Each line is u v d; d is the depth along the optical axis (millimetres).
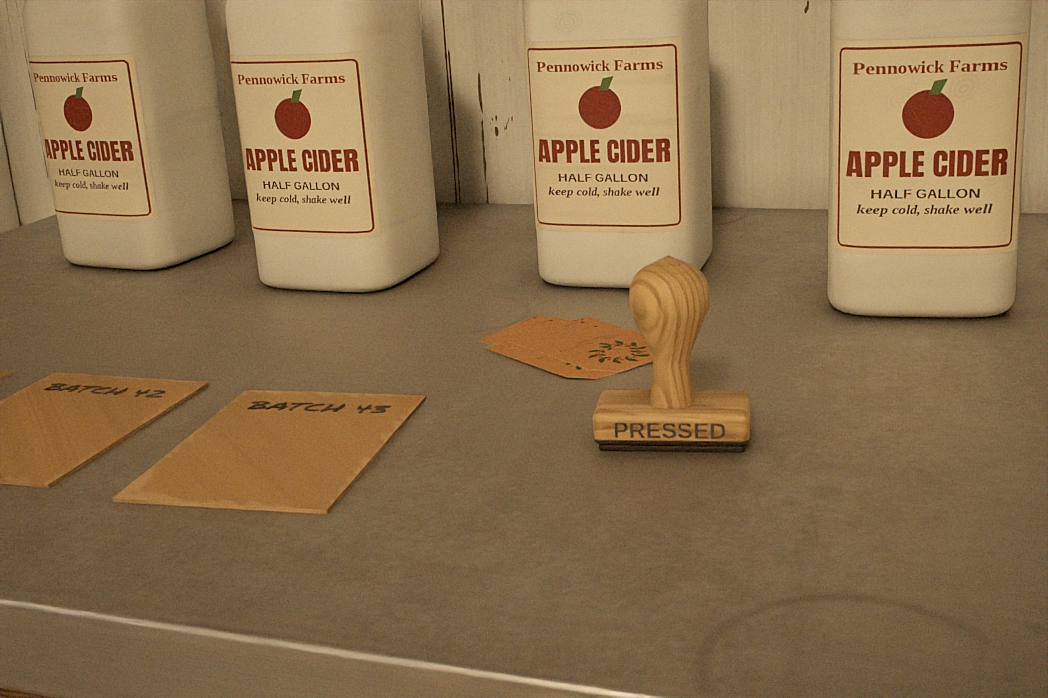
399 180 772
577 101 716
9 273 878
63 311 780
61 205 867
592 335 670
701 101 742
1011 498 467
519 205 977
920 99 626
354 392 615
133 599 437
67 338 727
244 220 988
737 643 388
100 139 832
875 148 639
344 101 733
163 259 854
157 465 542
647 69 699
